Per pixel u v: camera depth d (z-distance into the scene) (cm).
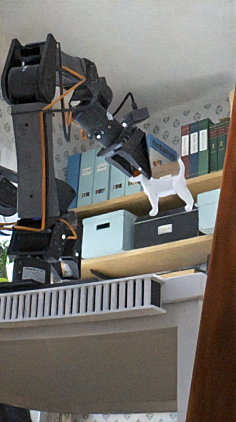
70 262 144.7
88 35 322.7
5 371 136.0
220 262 14.7
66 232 147.7
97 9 307.5
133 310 79.1
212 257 15.0
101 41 326.6
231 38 326.2
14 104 115.6
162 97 366.8
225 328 13.4
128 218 314.0
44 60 116.3
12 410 189.7
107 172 336.3
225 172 16.6
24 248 108.6
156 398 163.5
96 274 321.1
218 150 309.5
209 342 13.3
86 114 142.0
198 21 315.6
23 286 94.8
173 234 295.7
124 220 310.9
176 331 81.9
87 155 349.9
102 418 293.1
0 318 88.3
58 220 114.0
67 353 112.5
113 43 328.0
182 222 296.6
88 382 142.1
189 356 76.5
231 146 17.1
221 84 357.5
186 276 81.6
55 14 309.7
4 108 343.0
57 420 293.0
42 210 108.0
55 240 109.5
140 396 160.6
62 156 371.3
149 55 336.2
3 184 139.8
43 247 108.1
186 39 326.3
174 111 371.9
